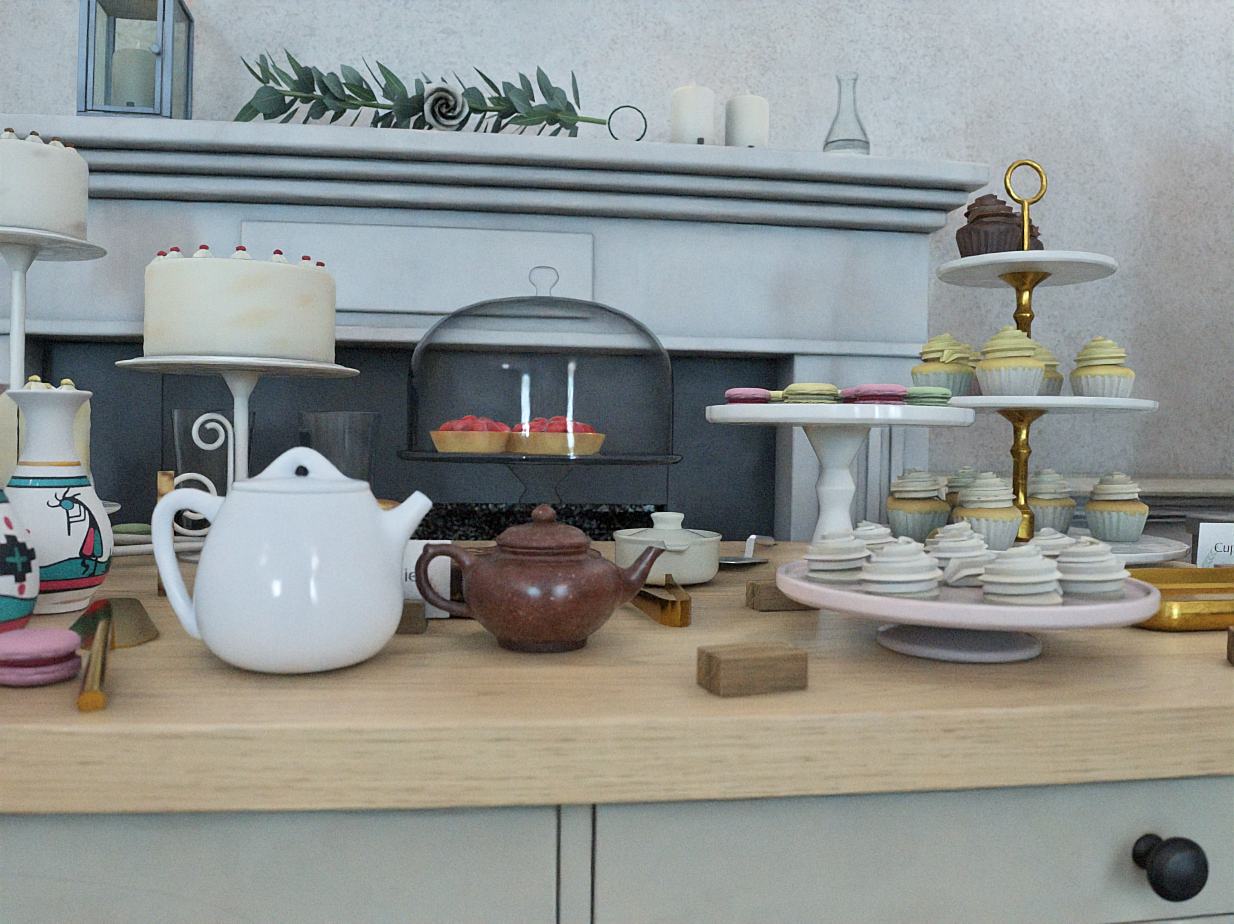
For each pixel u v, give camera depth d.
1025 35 1.476
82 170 0.992
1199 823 0.516
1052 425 1.498
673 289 1.314
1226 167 1.527
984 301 1.478
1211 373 1.532
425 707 0.446
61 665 0.466
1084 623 0.487
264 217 1.242
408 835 0.461
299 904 0.455
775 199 1.292
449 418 1.349
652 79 1.403
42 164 0.945
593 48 1.391
